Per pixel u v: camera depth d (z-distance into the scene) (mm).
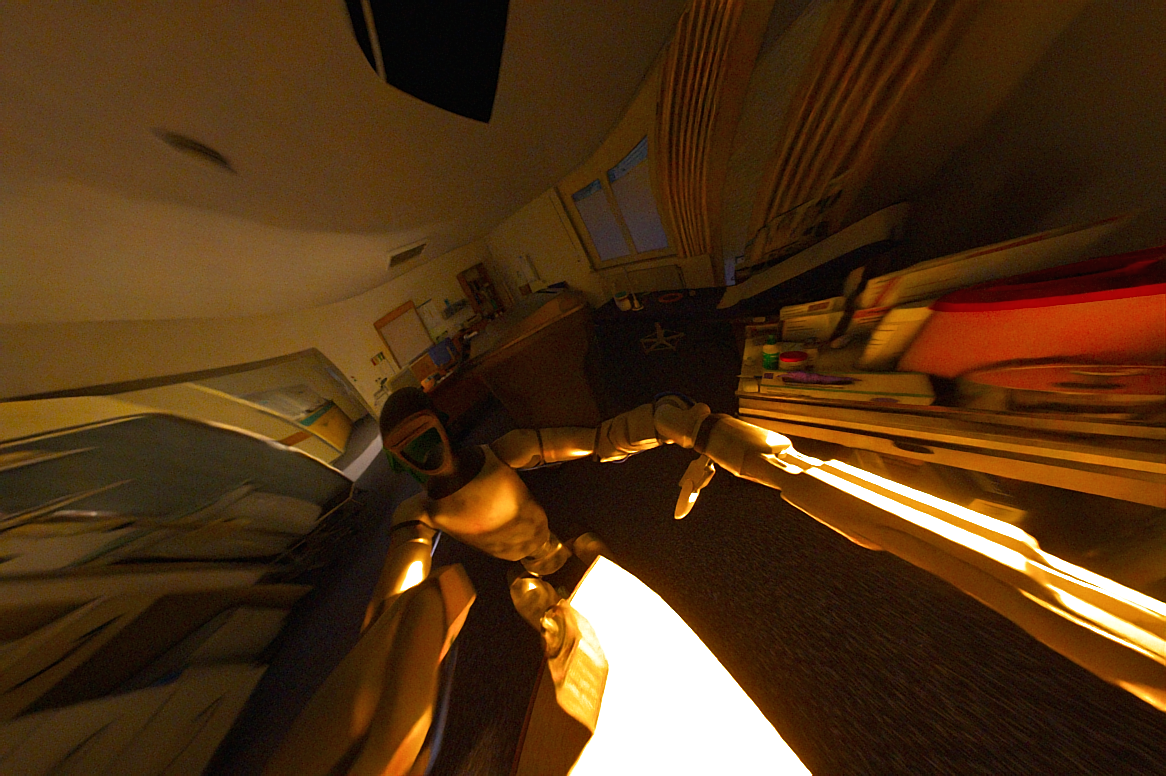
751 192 2133
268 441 2340
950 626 787
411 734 144
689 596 870
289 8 1067
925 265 763
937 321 601
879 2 1679
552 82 1603
